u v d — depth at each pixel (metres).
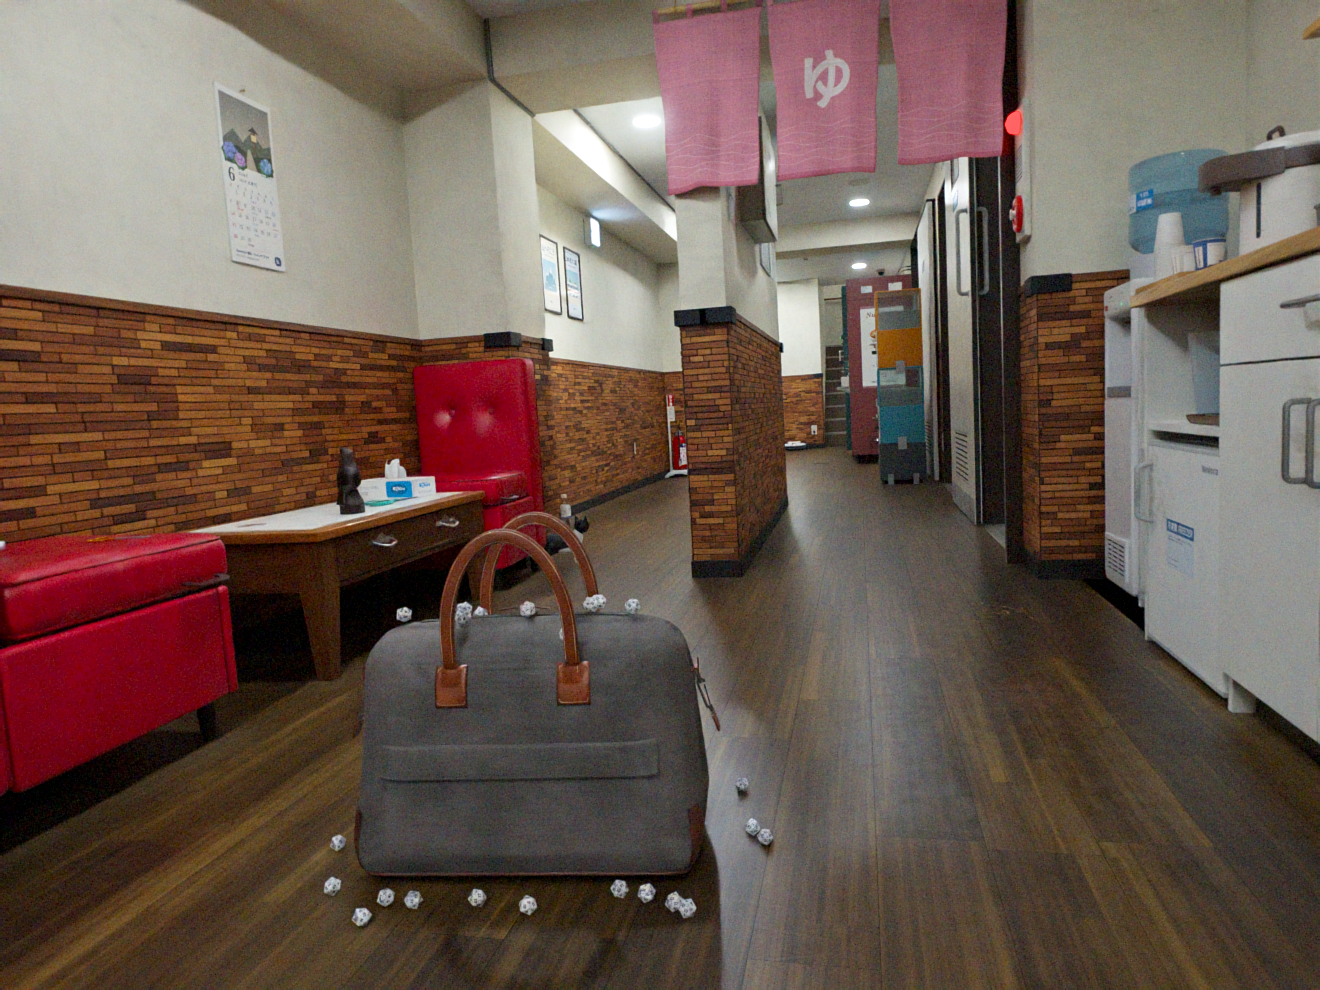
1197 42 2.689
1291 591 1.396
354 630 2.808
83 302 2.113
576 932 1.100
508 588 3.351
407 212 3.696
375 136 3.467
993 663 2.083
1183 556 1.913
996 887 1.145
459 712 1.213
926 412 6.987
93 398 2.139
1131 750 1.545
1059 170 2.813
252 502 2.682
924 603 2.720
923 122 2.963
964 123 2.910
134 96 2.303
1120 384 2.771
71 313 2.089
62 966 1.092
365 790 1.246
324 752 1.763
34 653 1.439
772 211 3.983
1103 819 1.307
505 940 1.092
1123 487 2.629
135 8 2.316
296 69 2.984
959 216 4.093
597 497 6.167
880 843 1.275
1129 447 2.556
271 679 2.306
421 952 1.077
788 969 1.004
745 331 3.718
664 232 6.886
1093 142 2.783
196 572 1.797
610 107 4.659
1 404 1.911
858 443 8.587
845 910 1.113
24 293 1.964
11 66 1.967
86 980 1.061
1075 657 2.092
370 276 3.396
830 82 3.018
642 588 3.203
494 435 3.555
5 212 1.941
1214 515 1.737
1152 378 2.120
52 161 2.060
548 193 5.422
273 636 2.751
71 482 2.076
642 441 7.517
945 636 2.337
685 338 3.254
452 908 1.171
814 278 11.649
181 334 2.430
